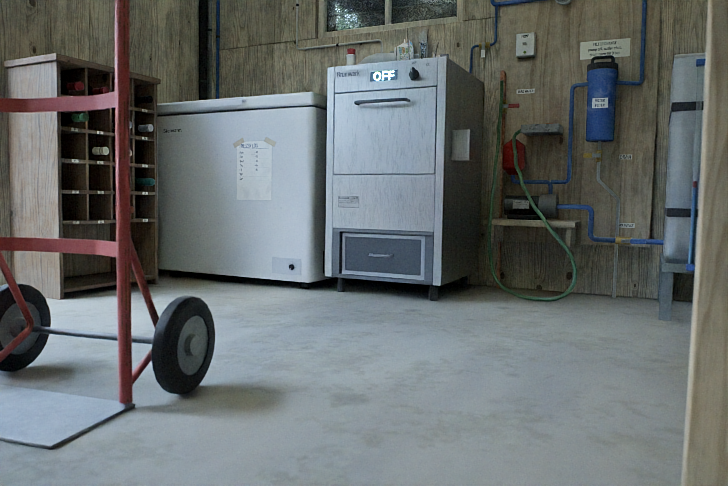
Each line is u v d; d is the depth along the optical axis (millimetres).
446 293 2596
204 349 1263
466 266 2635
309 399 1200
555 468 902
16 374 1322
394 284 2846
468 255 2655
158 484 831
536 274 2728
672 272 2036
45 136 2247
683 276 2462
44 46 2483
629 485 849
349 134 2461
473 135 2369
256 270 2676
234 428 1041
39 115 2256
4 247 1203
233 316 2020
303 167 2537
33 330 1320
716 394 767
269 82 3310
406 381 1330
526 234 2720
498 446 982
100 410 1092
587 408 1169
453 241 2445
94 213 2507
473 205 2691
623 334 1835
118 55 1069
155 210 2682
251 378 1332
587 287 2633
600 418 1115
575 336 1799
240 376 1346
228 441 985
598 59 2462
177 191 2855
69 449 938
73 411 1083
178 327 1158
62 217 2422
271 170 2608
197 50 3317
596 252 2608
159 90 3079
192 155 2802
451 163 2374
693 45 2396
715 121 751
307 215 2543
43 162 2261
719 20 742
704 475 778
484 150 2802
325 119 2599
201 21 3269
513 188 2734
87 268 2707
